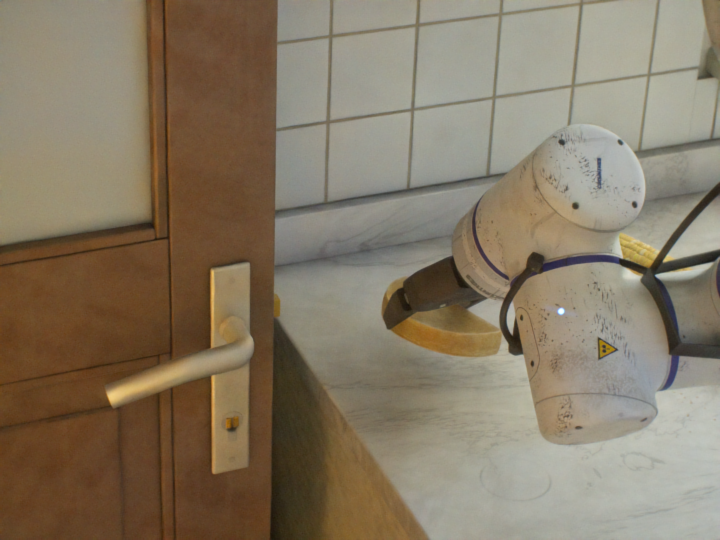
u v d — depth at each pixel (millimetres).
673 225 2083
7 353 1564
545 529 1586
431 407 1744
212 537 1758
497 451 1685
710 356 1477
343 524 1821
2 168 1496
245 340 1596
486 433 1710
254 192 1582
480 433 1709
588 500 1624
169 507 1720
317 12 1852
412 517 1598
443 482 1641
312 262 1981
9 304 1541
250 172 1570
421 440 1696
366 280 1951
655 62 2054
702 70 2097
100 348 1600
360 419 1723
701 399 1772
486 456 1678
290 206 1956
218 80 1514
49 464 1642
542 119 2031
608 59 2026
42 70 1467
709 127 2133
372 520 1736
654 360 1474
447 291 1658
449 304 1691
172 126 1518
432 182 2015
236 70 1516
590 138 1485
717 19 1013
